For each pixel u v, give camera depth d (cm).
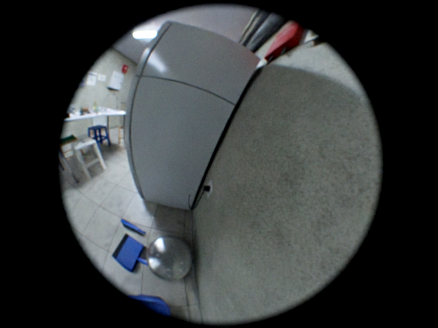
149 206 55.7
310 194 5.6
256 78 23.6
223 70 20.5
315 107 5.1
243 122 26.6
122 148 83.0
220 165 36.2
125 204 39.1
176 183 50.8
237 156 24.7
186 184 53.0
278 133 12.3
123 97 81.9
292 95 8.8
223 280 8.1
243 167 20.4
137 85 14.0
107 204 23.9
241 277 6.2
